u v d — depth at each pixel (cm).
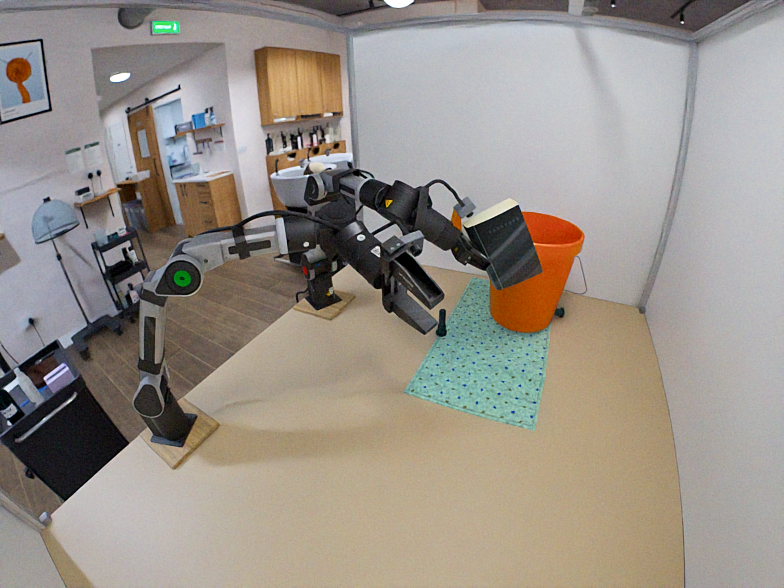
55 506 99.4
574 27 67.2
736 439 31.5
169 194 480.8
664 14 267.5
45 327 197.2
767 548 17.1
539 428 60.7
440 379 74.5
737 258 41.8
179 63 337.3
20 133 146.7
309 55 395.5
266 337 90.3
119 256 260.2
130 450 54.3
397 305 49.8
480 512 46.8
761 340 31.7
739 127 39.6
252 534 43.2
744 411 31.8
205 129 372.6
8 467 107.6
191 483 50.2
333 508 48.6
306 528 45.1
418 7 406.7
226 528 43.5
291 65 373.5
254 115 371.9
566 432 58.9
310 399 70.6
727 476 30.4
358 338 89.3
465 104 92.3
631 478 47.0
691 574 27.3
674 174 72.6
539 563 37.6
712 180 52.7
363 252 48.0
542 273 75.2
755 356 32.4
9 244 159.1
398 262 43.6
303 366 80.0
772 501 19.7
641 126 71.8
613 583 31.7
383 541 43.4
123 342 227.1
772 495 20.1
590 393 67.0
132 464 51.4
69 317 219.0
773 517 18.4
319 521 46.3
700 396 46.6
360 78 101.9
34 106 149.4
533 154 90.6
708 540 27.8
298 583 36.8
